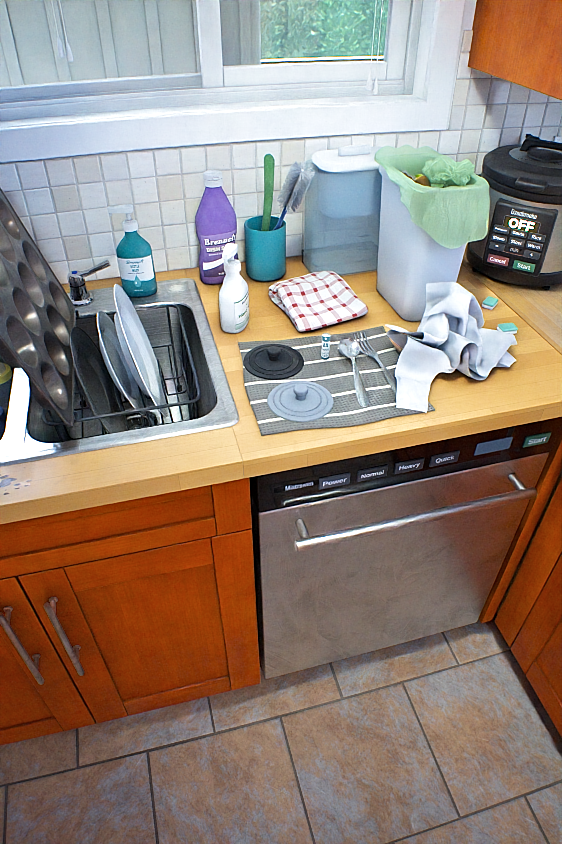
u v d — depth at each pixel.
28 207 1.151
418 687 1.513
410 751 1.390
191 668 1.286
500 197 1.188
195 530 0.975
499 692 1.501
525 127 1.325
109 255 1.264
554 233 1.179
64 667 1.141
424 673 1.543
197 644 1.226
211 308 1.194
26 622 1.015
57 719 1.268
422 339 1.004
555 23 0.935
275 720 1.448
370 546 1.163
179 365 1.298
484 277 1.311
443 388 0.994
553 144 1.153
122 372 1.111
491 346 1.043
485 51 1.131
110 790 1.317
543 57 0.980
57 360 0.984
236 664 1.313
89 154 1.124
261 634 1.309
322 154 1.181
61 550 0.920
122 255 1.158
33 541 0.900
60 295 1.115
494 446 1.059
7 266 0.878
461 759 1.374
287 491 0.984
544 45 0.971
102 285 1.271
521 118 1.306
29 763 1.356
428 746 1.400
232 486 0.930
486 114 1.279
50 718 1.265
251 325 1.145
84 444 0.875
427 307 1.079
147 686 1.287
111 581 1.003
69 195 1.158
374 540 1.153
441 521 1.175
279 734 1.421
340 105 1.181
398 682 1.525
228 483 0.923
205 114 1.123
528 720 1.443
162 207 1.225
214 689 1.366
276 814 1.284
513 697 1.490
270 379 1.003
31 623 1.020
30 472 0.836
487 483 1.133
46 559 0.924
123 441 0.882
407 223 1.047
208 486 0.916
